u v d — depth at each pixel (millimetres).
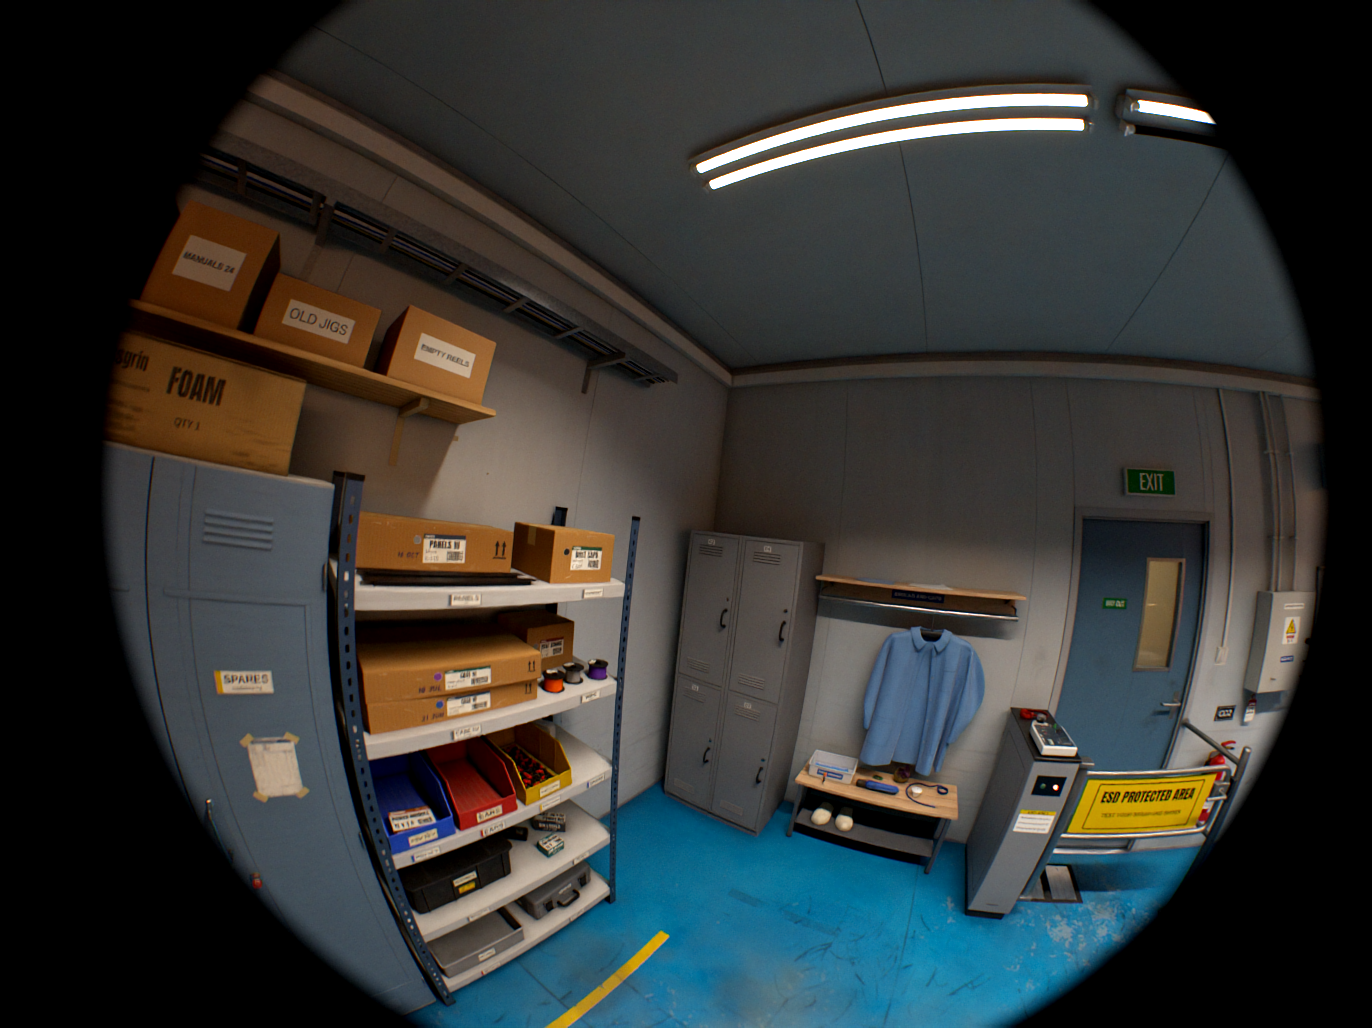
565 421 1560
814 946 887
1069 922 590
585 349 1547
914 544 1964
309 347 558
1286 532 641
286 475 472
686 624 2122
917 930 878
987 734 1539
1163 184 459
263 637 376
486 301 1125
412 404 865
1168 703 971
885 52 519
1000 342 1719
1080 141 519
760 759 1755
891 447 2110
